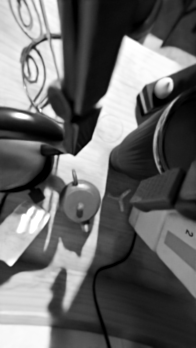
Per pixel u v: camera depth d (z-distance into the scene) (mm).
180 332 280
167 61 310
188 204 55
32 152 197
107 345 212
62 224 306
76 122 62
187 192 52
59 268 309
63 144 85
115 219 323
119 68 296
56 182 296
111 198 318
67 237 310
